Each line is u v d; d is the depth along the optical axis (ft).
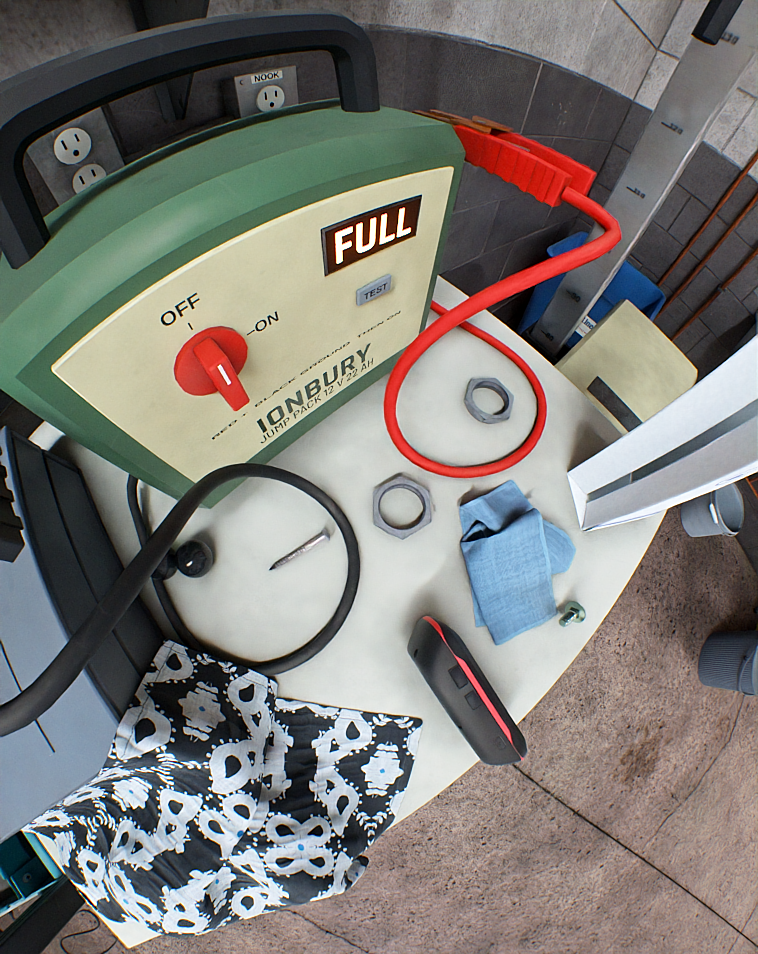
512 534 0.901
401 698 0.834
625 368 1.720
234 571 0.930
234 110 0.655
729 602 3.704
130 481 0.876
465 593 0.945
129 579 0.345
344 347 0.796
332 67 0.712
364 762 0.754
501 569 0.916
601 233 1.065
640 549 1.010
